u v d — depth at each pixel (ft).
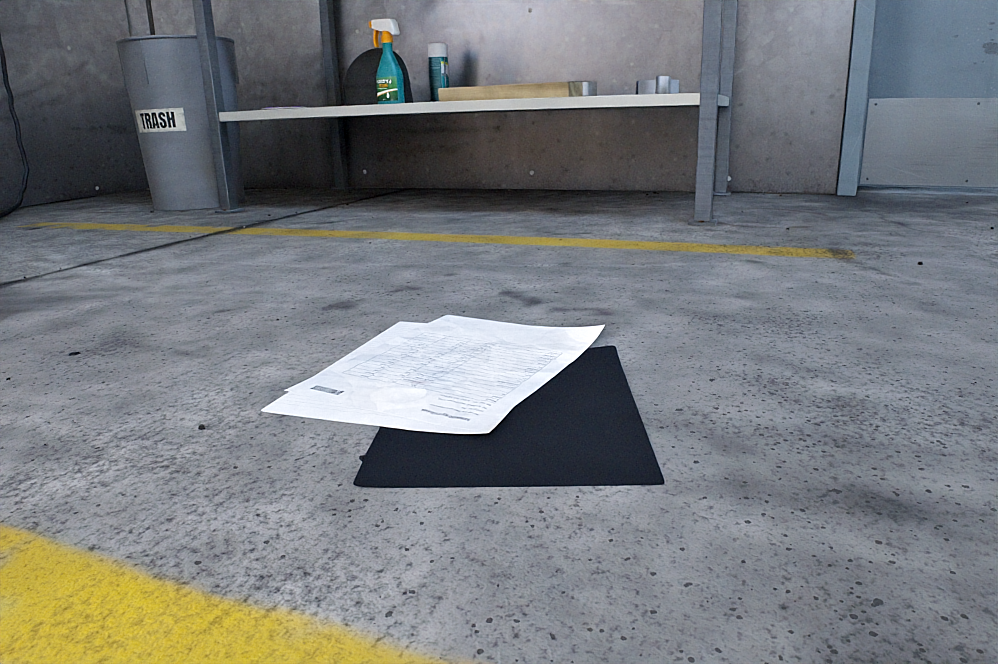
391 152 7.984
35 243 5.085
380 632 1.099
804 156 6.454
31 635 1.097
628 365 2.236
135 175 9.104
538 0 6.886
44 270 4.061
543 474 1.572
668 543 1.308
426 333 2.609
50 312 3.101
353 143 8.125
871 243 4.117
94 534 1.379
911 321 2.601
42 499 1.514
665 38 6.575
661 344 2.427
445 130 7.665
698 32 6.455
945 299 2.885
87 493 1.537
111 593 1.200
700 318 2.716
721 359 2.264
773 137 6.501
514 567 1.253
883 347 2.329
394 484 1.546
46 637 1.092
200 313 3.002
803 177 6.512
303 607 1.160
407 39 7.500
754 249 4.019
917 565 1.211
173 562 1.286
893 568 1.207
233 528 1.394
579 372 2.180
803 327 2.568
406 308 2.980
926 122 6.449
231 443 1.769
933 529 1.313
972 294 2.951
